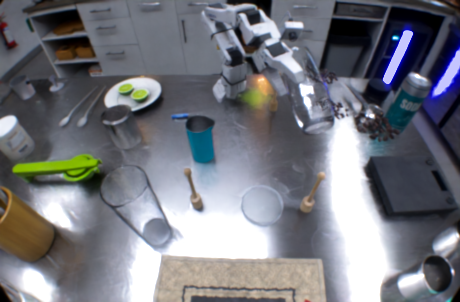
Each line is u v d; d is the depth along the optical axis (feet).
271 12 5.186
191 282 1.097
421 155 1.608
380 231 1.248
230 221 1.323
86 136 1.814
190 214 1.356
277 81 1.459
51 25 6.128
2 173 1.567
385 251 1.171
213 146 1.578
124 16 5.366
